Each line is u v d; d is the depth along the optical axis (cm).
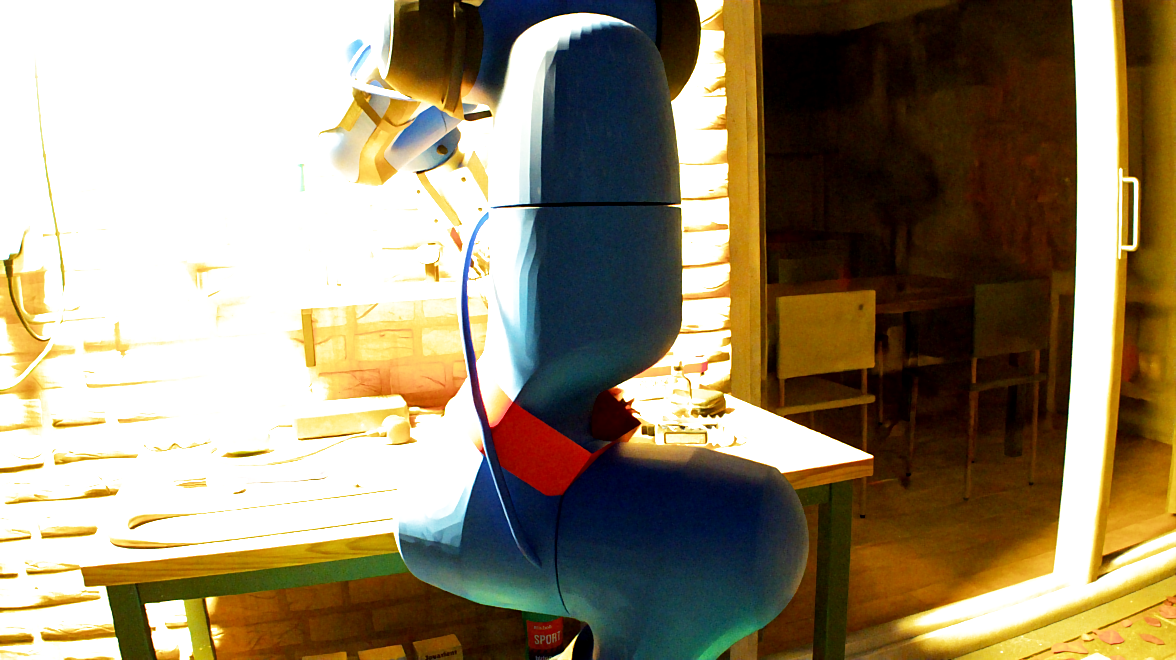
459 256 116.6
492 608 161.0
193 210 129.0
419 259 137.0
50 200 122.0
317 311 143.3
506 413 48.1
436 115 90.0
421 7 49.5
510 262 47.7
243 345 139.9
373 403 133.3
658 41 55.2
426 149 101.1
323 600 150.1
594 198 45.6
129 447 135.8
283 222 129.7
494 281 49.3
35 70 118.1
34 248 122.1
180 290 135.3
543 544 48.4
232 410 140.9
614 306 46.4
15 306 120.6
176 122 131.5
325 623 150.6
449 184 106.9
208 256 130.8
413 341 149.4
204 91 132.3
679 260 49.6
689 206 162.6
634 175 46.1
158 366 135.7
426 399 151.6
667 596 46.3
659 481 47.9
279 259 131.0
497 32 49.8
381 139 81.0
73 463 133.0
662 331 48.3
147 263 133.0
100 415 133.5
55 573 133.9
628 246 46.3
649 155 46.7
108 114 127.9
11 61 120.9
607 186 45.7
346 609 151.8
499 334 49.0
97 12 124.5
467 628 159.7
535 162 46.0
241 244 137.7
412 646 156.8
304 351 143.5
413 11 49.7
